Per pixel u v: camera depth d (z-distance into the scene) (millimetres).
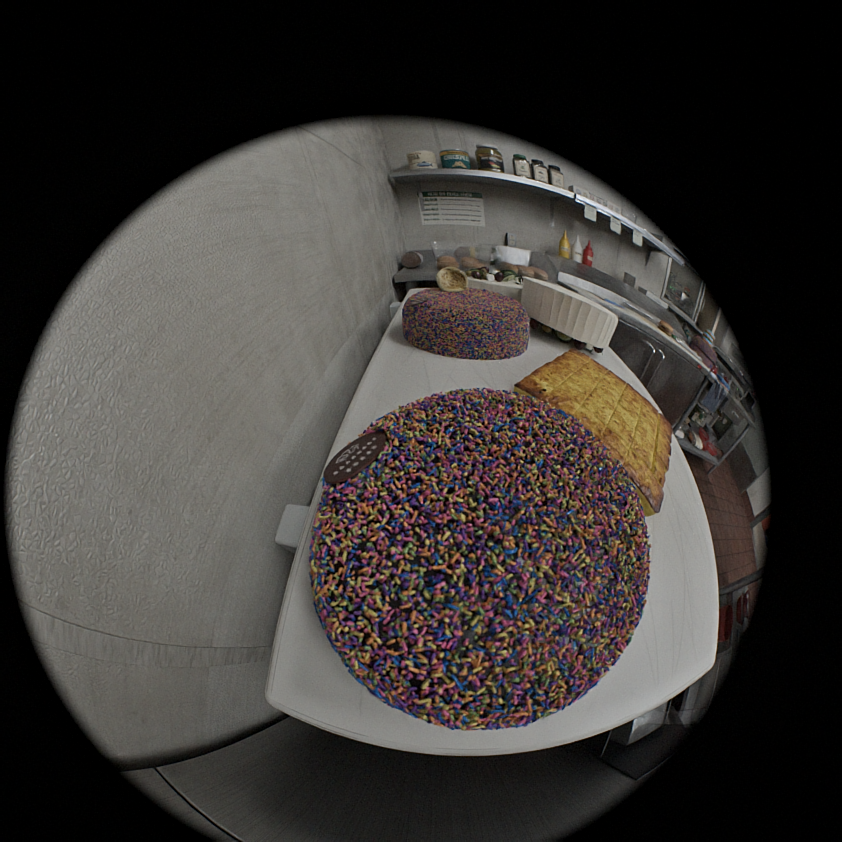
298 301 255
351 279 390
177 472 149
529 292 276
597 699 87
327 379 394
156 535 129
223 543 210
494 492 110
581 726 78
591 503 97
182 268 75
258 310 193
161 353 103
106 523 81
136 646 85
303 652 157
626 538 82
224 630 198
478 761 172
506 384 269
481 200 461
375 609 99
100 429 68
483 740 99
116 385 72
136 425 101
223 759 92
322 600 107
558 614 80
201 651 157
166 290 75
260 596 269
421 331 311
